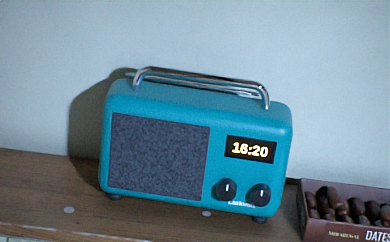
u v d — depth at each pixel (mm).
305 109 1064
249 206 980
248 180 964
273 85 1050
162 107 940
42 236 943
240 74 1045
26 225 939
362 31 1011
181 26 1018
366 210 1065
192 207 1022
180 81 994
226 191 956
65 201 997
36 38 1035
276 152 944
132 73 997
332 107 1061
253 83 948
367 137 1079
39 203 986
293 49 1026
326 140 1083
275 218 1023
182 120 939
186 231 969
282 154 947
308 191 1054
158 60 1041
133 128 947
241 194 974
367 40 1016
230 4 1002
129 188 985
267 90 954
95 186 1040
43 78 1060
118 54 1040
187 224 984
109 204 1004
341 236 974
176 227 974
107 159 973
